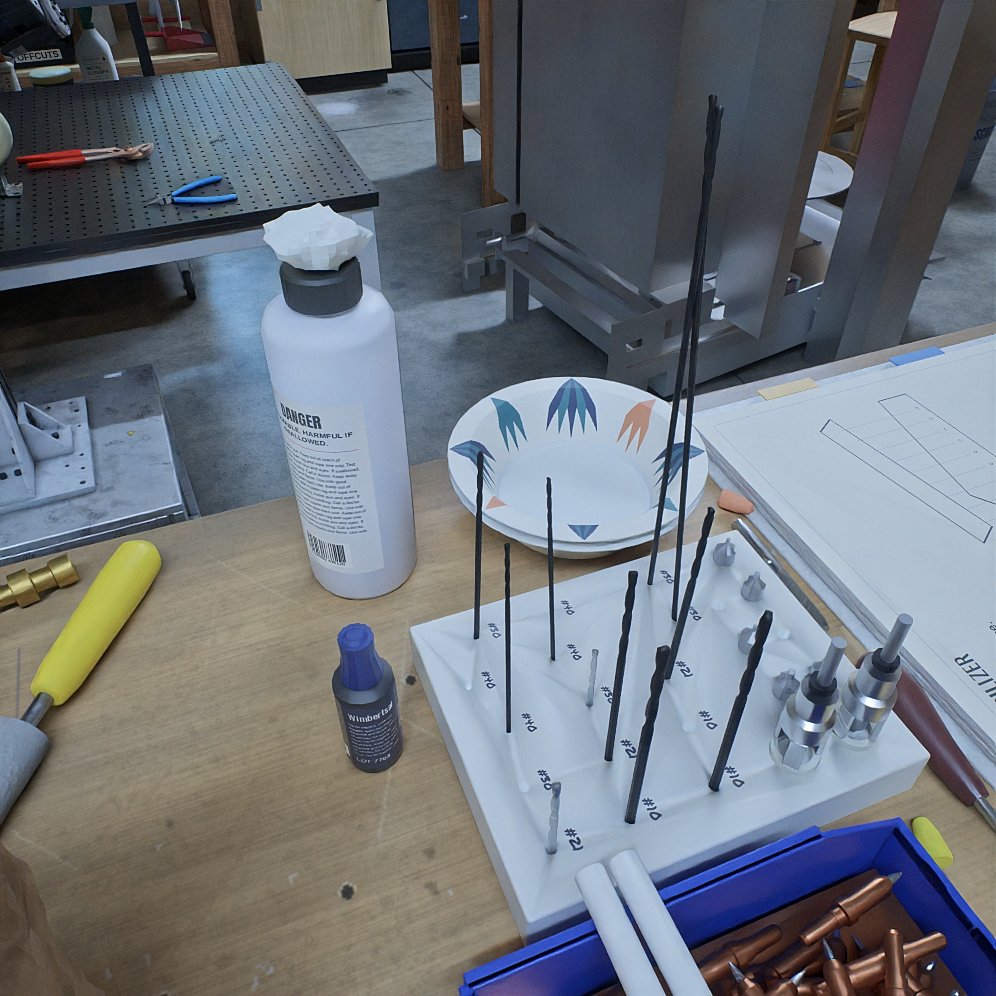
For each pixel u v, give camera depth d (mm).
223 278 2755
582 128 1988
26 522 1224
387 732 427
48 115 1823
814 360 2366
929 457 613
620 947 308
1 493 1244
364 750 431
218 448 2105
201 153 1660
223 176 1575
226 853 417
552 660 463
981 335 772
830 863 375
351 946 385
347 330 416
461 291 2691
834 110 2934
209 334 2501
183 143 1700
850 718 411
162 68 3850
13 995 209
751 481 594
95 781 445
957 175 2042
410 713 476
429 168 3443
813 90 1667
